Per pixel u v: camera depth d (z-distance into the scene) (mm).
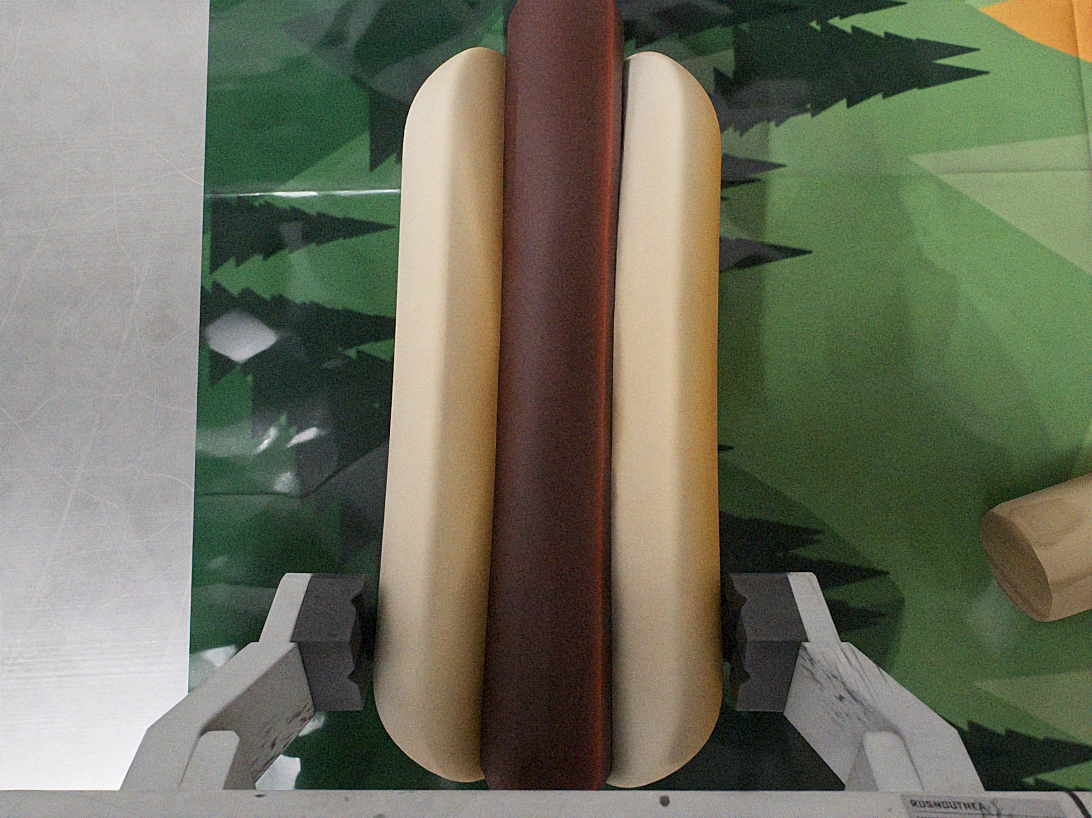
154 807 101
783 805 101
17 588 185
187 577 185
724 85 200
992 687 180
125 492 188
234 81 201
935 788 110
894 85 200
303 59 201
